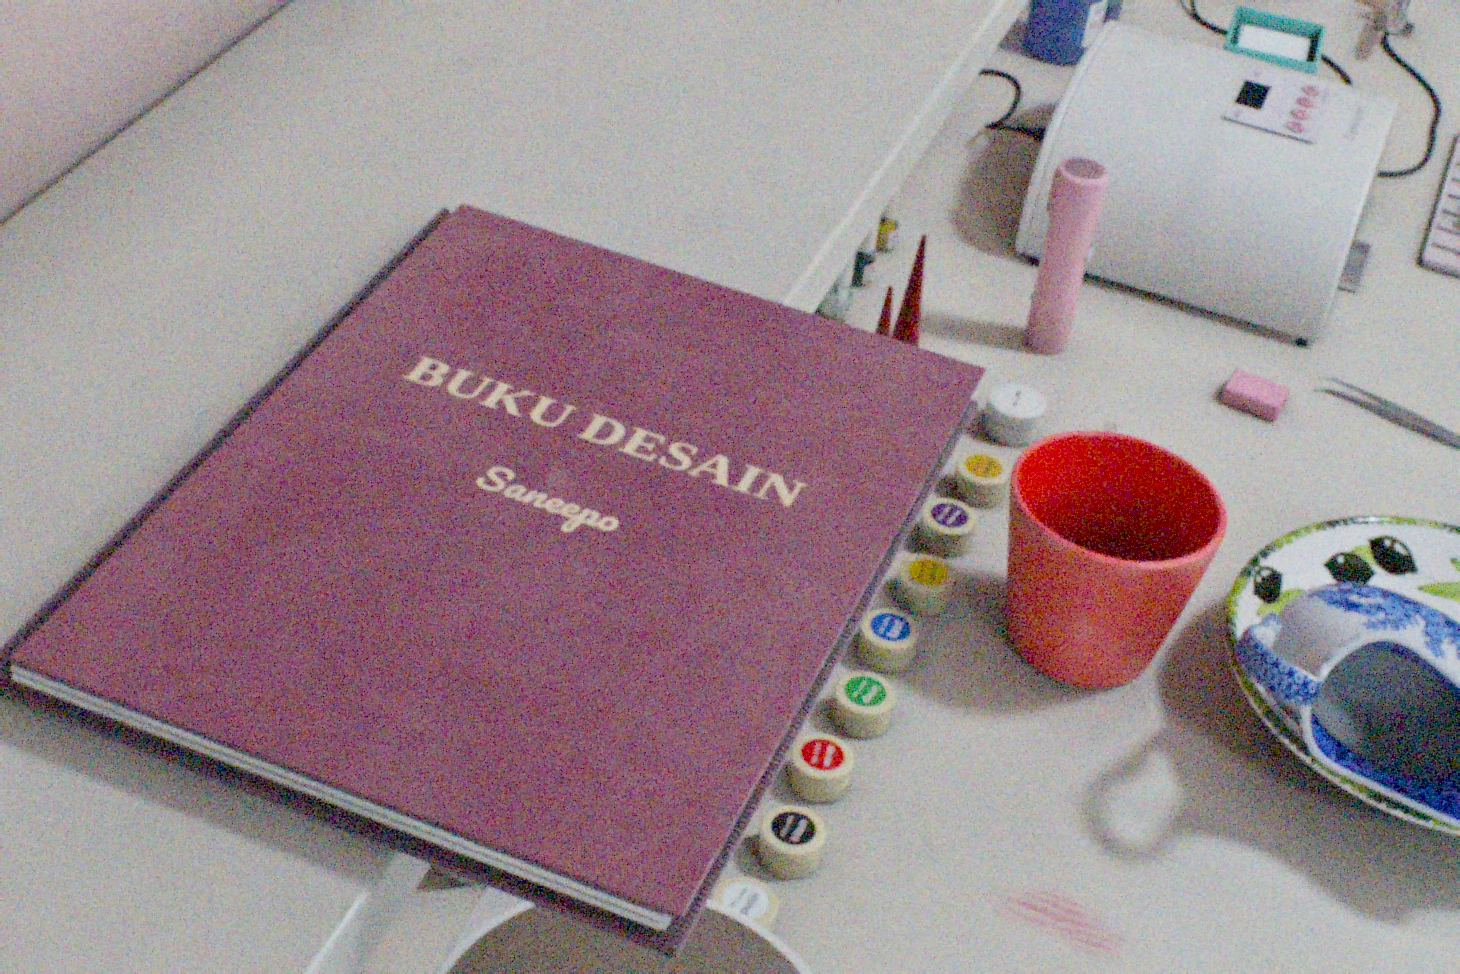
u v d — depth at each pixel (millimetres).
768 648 492
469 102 683
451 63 700
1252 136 1433
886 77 723
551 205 644
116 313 582
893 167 691
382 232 624
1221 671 1186
